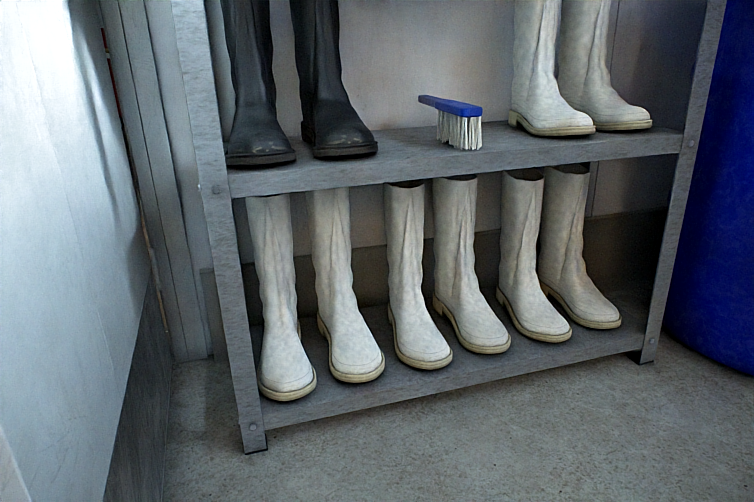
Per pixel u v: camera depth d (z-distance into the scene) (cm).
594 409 104.7
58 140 58.5
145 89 102.3
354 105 116.5
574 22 108.9
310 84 95.9
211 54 101.3
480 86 123.4
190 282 119.1
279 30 106.5
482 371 105.5
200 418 106.1
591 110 108.6
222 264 81.4
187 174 111.5
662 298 112.6
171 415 107.3
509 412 104.8
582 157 93.8
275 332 105.2
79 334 55.4
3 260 39.3
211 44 103.9
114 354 69.3
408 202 107.5
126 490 64.0
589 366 118.7
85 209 65.8
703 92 96.0
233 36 88.4
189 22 68.2
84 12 83.4
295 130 114.7
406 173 85.1
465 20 116.7
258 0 86.9
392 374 104.6
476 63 121.1
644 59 133.5
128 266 88.6
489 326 110.6
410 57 116.2
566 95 115.2
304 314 131.0
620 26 128.2
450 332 119.3
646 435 97.2
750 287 106.4
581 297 121.9
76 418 50.3
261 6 87.6
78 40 76.1
